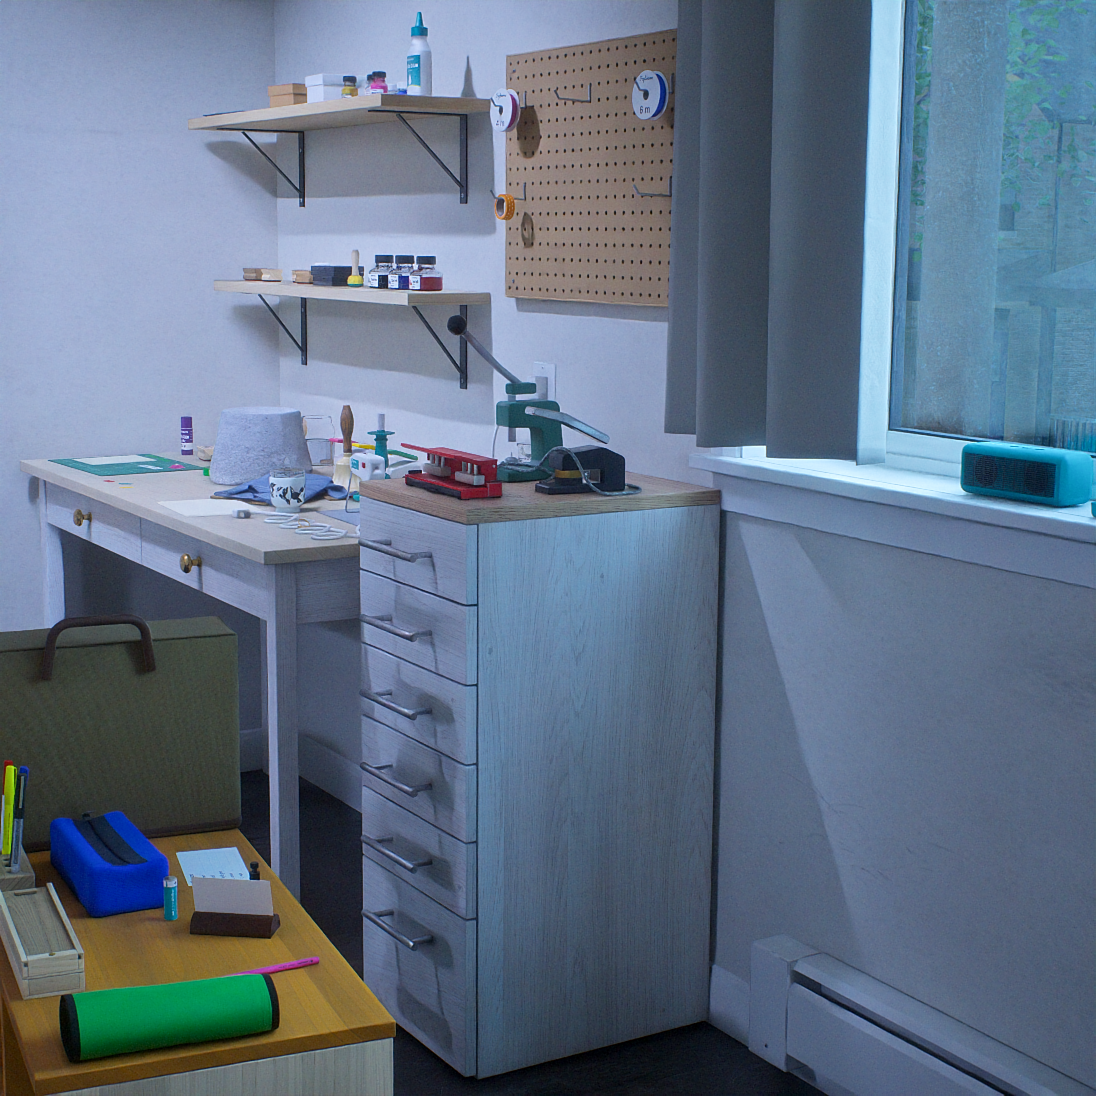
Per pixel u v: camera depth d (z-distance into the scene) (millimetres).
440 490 2697
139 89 3927
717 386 2559
